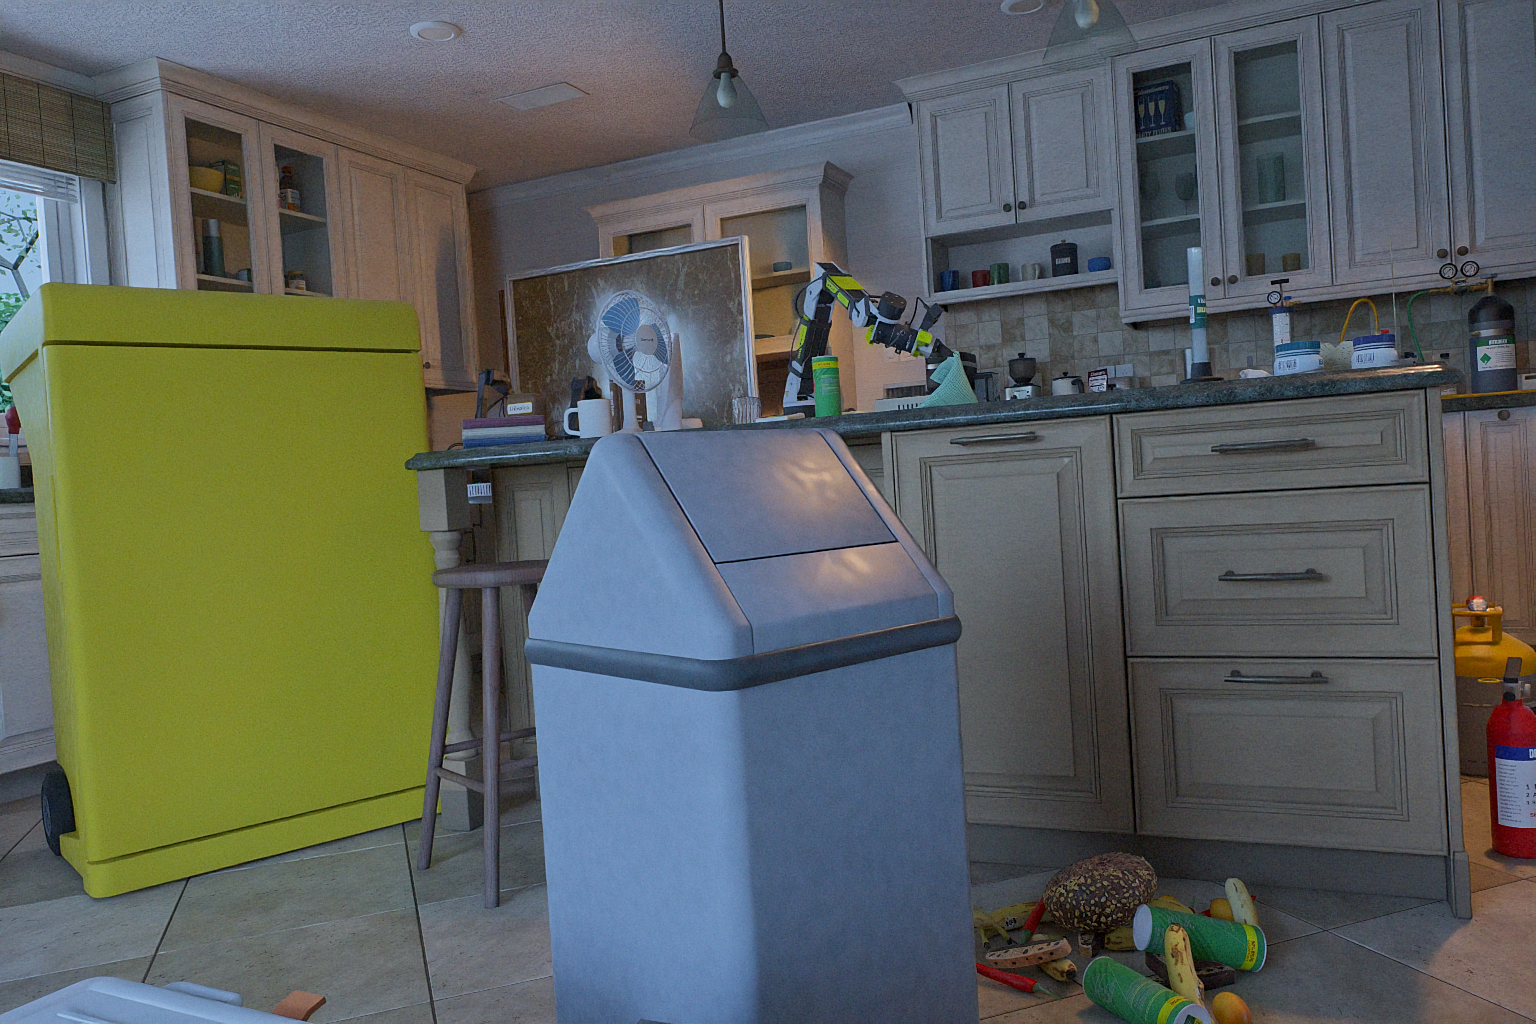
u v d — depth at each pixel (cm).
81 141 418.3
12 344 268.9
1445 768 186.3
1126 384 436.2
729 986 106.3
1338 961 173.4
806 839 110.6
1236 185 424.9
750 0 388.2
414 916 217.8
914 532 221.6
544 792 130.3
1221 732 199.7
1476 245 395.1
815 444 133.7
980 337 502.3
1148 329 472.7
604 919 122.2
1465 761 264.4
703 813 107.4
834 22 411.7
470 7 379.2
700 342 484.2
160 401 248.0
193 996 101.5
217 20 376.5
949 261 505.2
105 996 103.1
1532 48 384.6
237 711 255.5
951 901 124.4
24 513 331.0
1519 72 386.5
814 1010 110.8
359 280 494.8
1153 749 204.9
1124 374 475.9
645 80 457.6
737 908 105.7
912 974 120.1
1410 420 185.4
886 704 118.5
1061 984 171.7
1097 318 481.0
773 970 107.5
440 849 258.8
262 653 259.4
